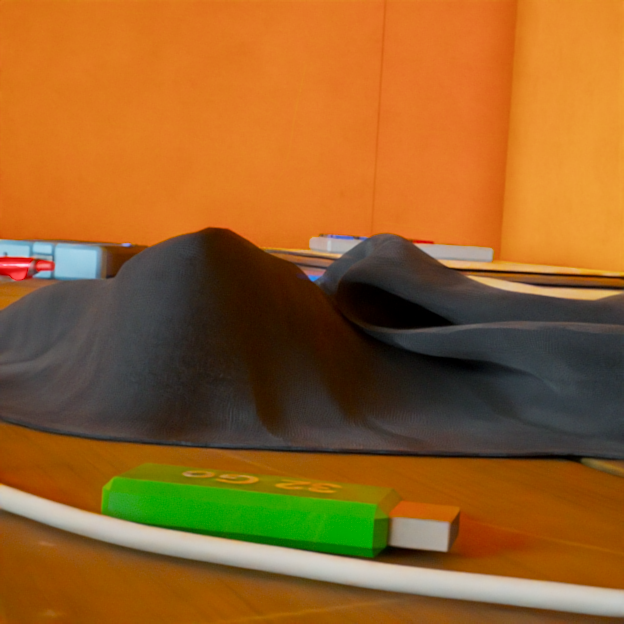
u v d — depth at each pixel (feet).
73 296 1.269
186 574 0.636
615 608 0.594
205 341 1.059
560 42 4.228
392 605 0.605
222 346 1.068
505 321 1.210
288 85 4.177
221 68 4.090
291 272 1.186
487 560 0.698
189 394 1.039
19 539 0.684
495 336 1.143
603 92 4.016
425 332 1.176
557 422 1.159
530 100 4.373
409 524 0.686
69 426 1.010
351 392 1.136
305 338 1.139
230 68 4.101
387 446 1.009
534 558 0.708
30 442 0.962
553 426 1.150
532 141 4.355
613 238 3.951
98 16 3.936
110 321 1.092
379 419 1.117
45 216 3.923
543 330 1.119
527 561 0.701
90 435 0.988
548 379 1.170
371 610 0.595
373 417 1.117
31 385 1.180
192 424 1.026
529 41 4.388
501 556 0.708
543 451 1.015
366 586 0.622
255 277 1.122
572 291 2.964
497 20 4.436
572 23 4.172
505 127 4.480
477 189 4.458
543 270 3.294
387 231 4.345
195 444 0.979
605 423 1.124
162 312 1.056
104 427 1.008
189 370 1.046
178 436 0.999
